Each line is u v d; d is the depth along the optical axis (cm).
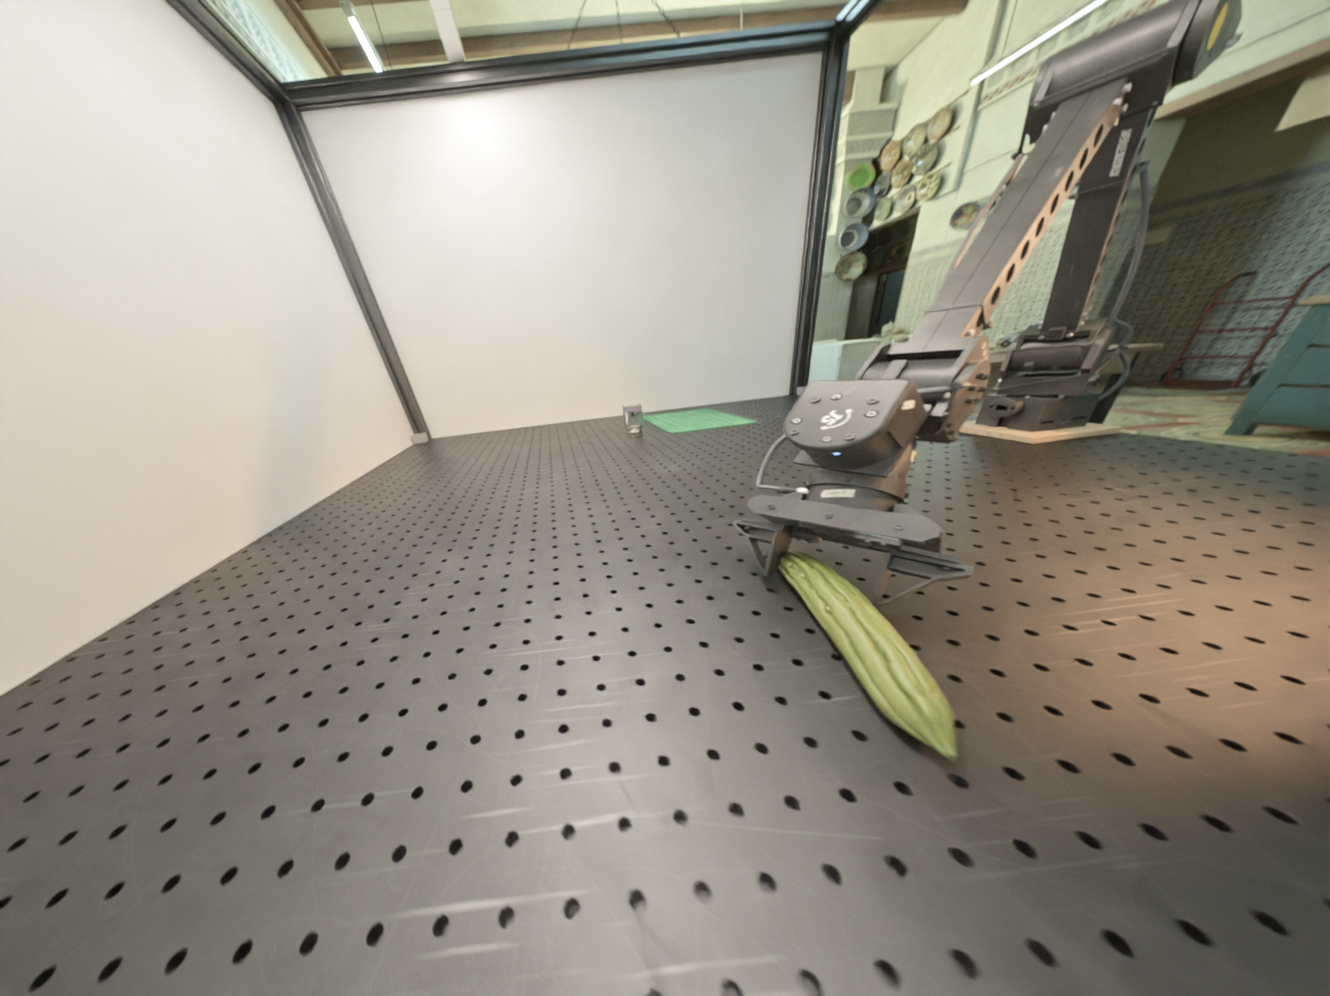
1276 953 11.4
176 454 45.9
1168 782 15.6
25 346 34.6
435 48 301.7
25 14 40.2
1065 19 257.7
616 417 123.3
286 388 67.4
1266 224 279.0
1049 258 305.8
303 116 86.4
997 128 319.1
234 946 14.2
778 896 13.8
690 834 15.8
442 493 65.6
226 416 54.0
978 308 28.2
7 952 14.7
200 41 64.8
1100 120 28.5
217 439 51.8
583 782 18.2
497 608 32.3
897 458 25.2
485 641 28.5
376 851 16.5
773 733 19.4
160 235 49.9
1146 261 335.3
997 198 325.0
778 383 124.7
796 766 17.8
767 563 29.9
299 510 64.1
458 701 23.6
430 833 16.9
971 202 341.2
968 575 22.8
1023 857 14.0
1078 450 51.1
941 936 12.5
